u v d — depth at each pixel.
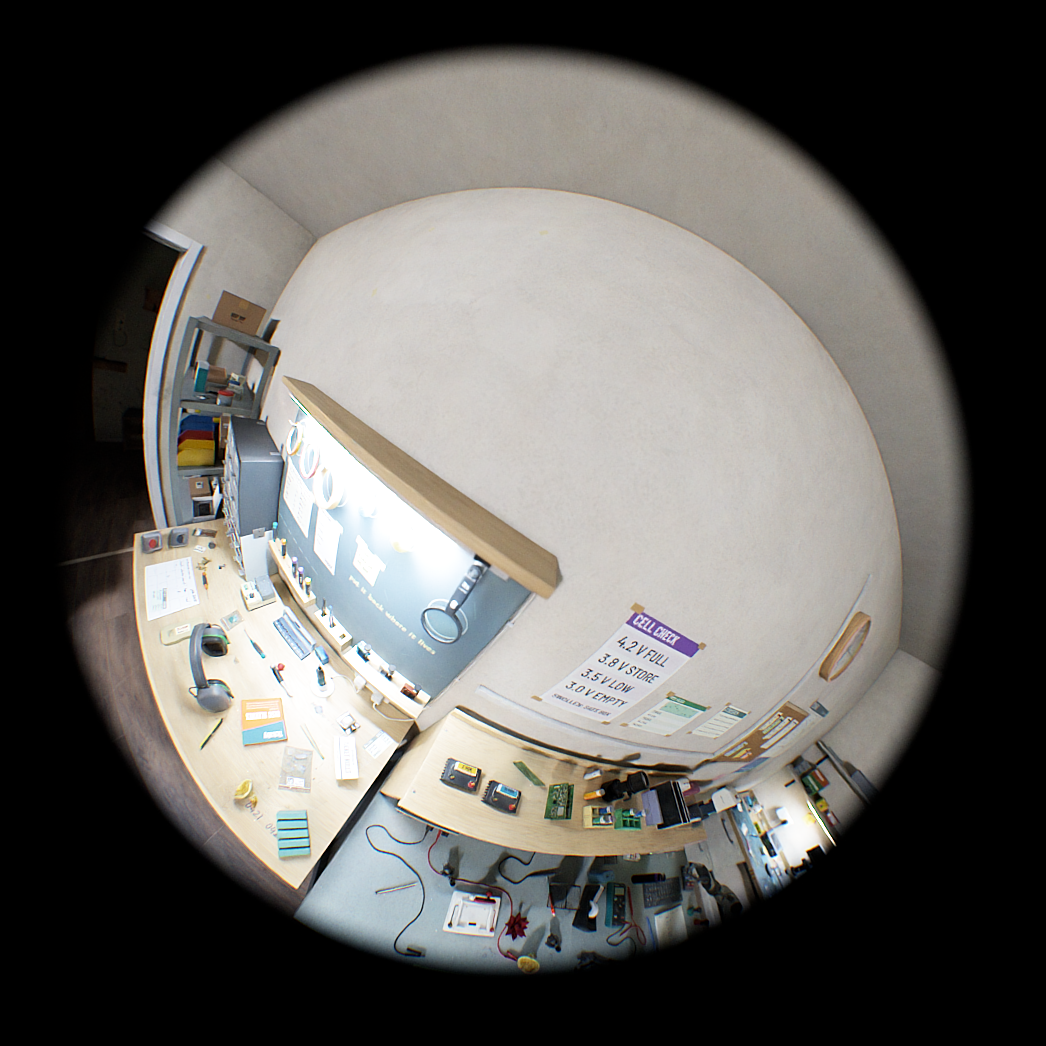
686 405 0.233
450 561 0.320
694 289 0.180
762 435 0.199
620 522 0.279
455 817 0.138
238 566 0.405
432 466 0.326
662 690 0.289
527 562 0.225
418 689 0.342
